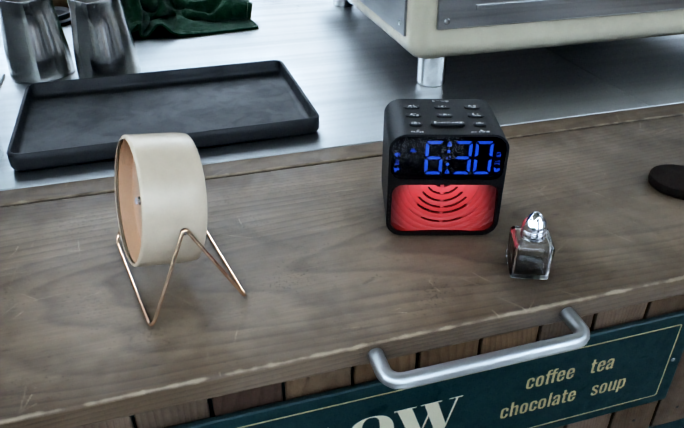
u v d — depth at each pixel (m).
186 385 0.430
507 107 0.825
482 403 1.049
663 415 1.264
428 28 0.805
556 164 0.693
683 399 1.255
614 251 0.559
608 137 0.751
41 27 0.860
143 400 0.425
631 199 0.633
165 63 0.959
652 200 0.632
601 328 1.061
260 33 1.092
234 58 0.981
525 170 0.681
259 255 0.549
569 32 0.867
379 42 1.053
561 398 1.109
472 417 1.061
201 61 0.968
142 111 0.796
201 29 1.086
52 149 0.666
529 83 0.898
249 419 0.907
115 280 0.519
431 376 0.445
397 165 0.538
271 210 0.610
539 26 0.849
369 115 0.800
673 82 0.905
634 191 0.646
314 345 0.459
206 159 0.696
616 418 1.219
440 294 0.508
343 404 0.950
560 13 0.843
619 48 1.035
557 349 0.470
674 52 1.019
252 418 0.908
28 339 0.461
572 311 0.500
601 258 0.550
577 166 0.690
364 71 0.935
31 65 0.872
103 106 0.809
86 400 0.415
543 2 0.825
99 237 0.570
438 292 0.510
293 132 0.739
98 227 0.583
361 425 0.987
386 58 0.985
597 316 1.042
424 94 0.861
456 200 0.569
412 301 0.500
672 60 0.986
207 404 0.887
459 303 0.499
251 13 1.199
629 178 0.669
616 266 0.541
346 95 0.856
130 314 0.485
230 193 0.636
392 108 0.572
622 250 0.560
